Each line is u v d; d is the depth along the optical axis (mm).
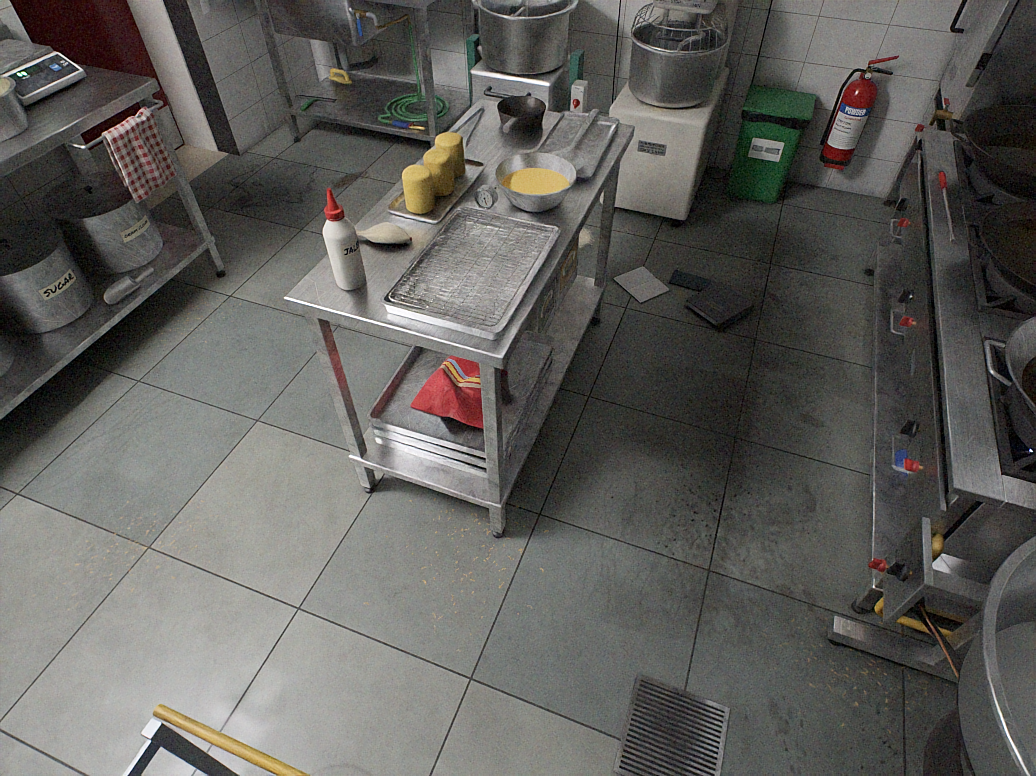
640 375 2499
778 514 2083
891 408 2178
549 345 2177
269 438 2285
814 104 3048
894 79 2980
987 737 952
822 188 3433
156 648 1787
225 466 2203
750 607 1872
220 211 3265
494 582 1922
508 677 1738
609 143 2017
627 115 2839
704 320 2710
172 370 2509
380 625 1833
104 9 3077
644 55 2701
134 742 1629
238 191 3394
